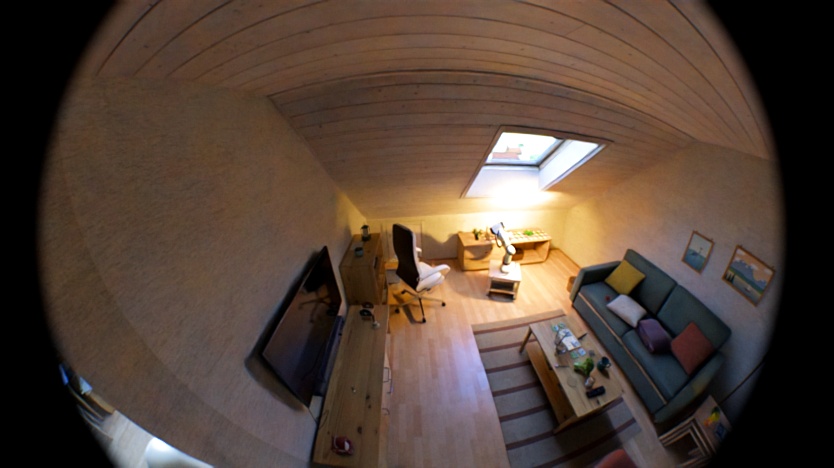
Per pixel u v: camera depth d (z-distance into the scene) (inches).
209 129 20.46
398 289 122.59
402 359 79.91
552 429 44.08
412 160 67.75
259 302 31.80
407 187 89.35
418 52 24.87
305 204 53.64
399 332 93.49
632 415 35.43
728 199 23.61
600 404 35.50
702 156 32.58
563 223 139.59
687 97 13.46
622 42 10.98
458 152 63.85
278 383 31.49
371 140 55.34
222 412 16.65
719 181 26.72
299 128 46.01
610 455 24.00
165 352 11.96
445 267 93.24
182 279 16.74
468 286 120.74
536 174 98.58
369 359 59.62
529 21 13.68
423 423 54.82
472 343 84.54
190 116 16.59
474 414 55.87
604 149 54.69
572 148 70.27
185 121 15.97
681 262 47.51
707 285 33.09
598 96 32.85
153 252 12.97
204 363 17.06
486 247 125.04
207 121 19.77
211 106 19.85
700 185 36.06
